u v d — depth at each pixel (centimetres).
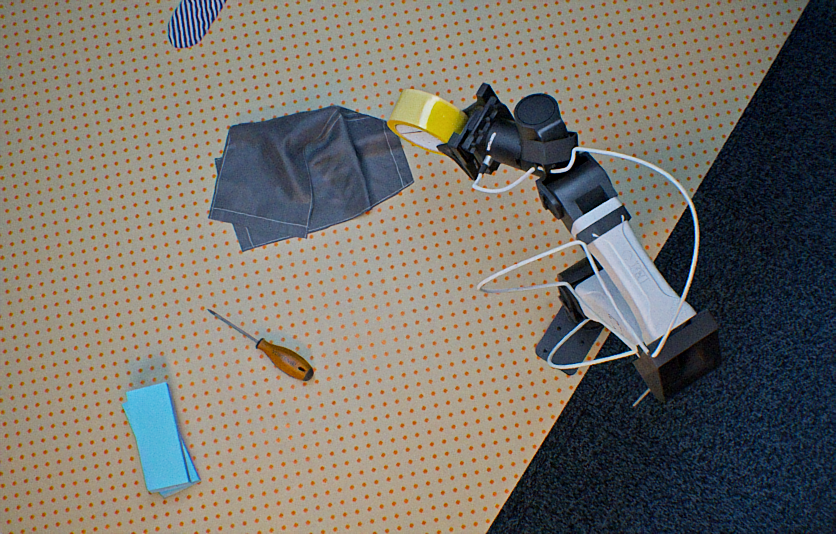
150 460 202.4
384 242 215.0
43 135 219.7
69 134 219.7
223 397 209.6
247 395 209.6
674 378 174.5
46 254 215.1
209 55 222.6
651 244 214.5
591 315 197.0
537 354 209.7
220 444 207.9
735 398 280.5
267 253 214.8
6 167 218.5
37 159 218.8
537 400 209.0
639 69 221.3
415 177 217.4
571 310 201.2
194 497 206.1
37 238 215.7
